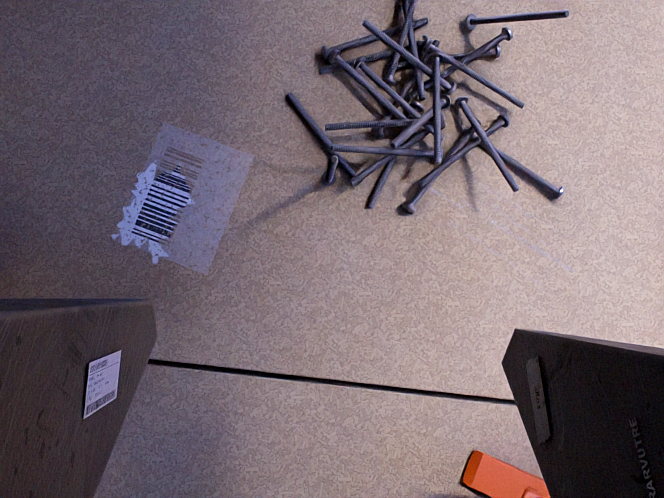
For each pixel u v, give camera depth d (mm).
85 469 83
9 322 57
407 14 244
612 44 256
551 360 100
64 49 245
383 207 243
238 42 249
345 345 235
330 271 239
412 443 232
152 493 226
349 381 234
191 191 240
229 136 244
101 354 86
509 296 241
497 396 236
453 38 253
